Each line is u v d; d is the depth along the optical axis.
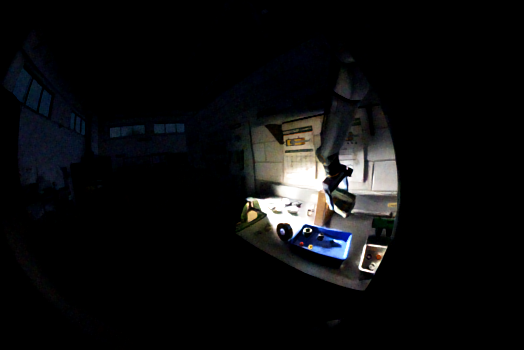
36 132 1.112
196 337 0.249
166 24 1.780
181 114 7.531
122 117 6.004
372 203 0.264
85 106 3.877
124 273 0.925
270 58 0.888
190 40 2.476
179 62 3.402
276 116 0.755
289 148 0.937
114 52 2.161
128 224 2.236
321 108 0.467
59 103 1.936
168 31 2.029
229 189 1.740
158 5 1.177
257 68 1.068
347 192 0.311
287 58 0.742
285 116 0.693
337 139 0.209
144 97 5.365
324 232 0.374
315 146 0.725
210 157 2.138
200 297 0.715
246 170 1.405
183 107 7.590
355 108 0.116
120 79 3.498
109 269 0.912
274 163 1.104
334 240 0.286
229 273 1.012
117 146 6.288
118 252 1.304
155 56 2.873
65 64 1.495
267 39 0.836
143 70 3.410
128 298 0.572
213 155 2.042
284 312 0.275
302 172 0.840
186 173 2.239
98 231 1.760
